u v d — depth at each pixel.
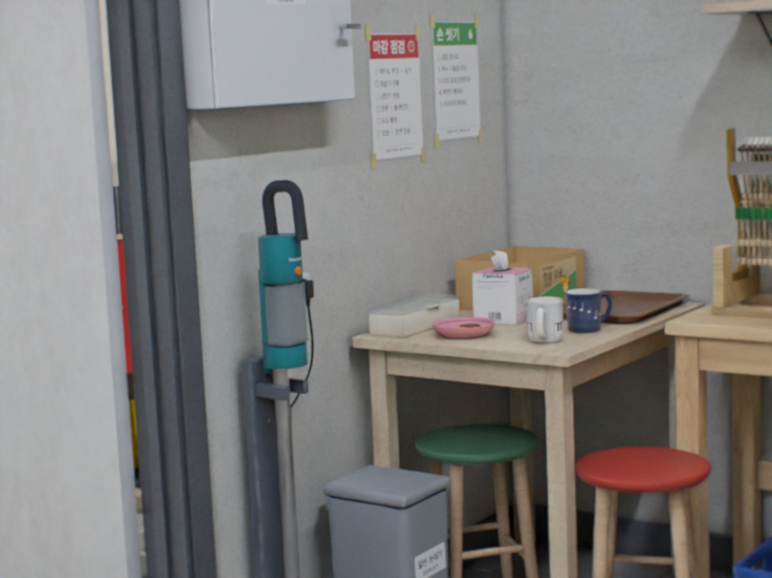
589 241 3.818
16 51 2.946
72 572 3.091
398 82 3.481
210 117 2.938
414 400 3.614
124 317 4.312
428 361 3.271
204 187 2.934
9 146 3.003
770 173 3.240
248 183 3.047
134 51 2.816
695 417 3.258
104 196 2.880
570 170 3.819
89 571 3.057
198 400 2.935
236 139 3.008
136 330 2.932
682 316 3.315
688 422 3.270
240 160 3.022
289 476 3.051
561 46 3.780
